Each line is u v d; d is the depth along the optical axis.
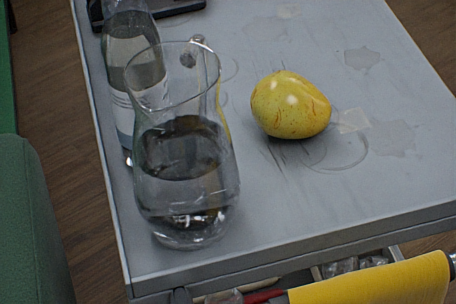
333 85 1.037
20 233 1.259
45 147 2.355
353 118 0.988
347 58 1.076
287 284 1.287
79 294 1.961
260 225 0.871
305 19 1.148
